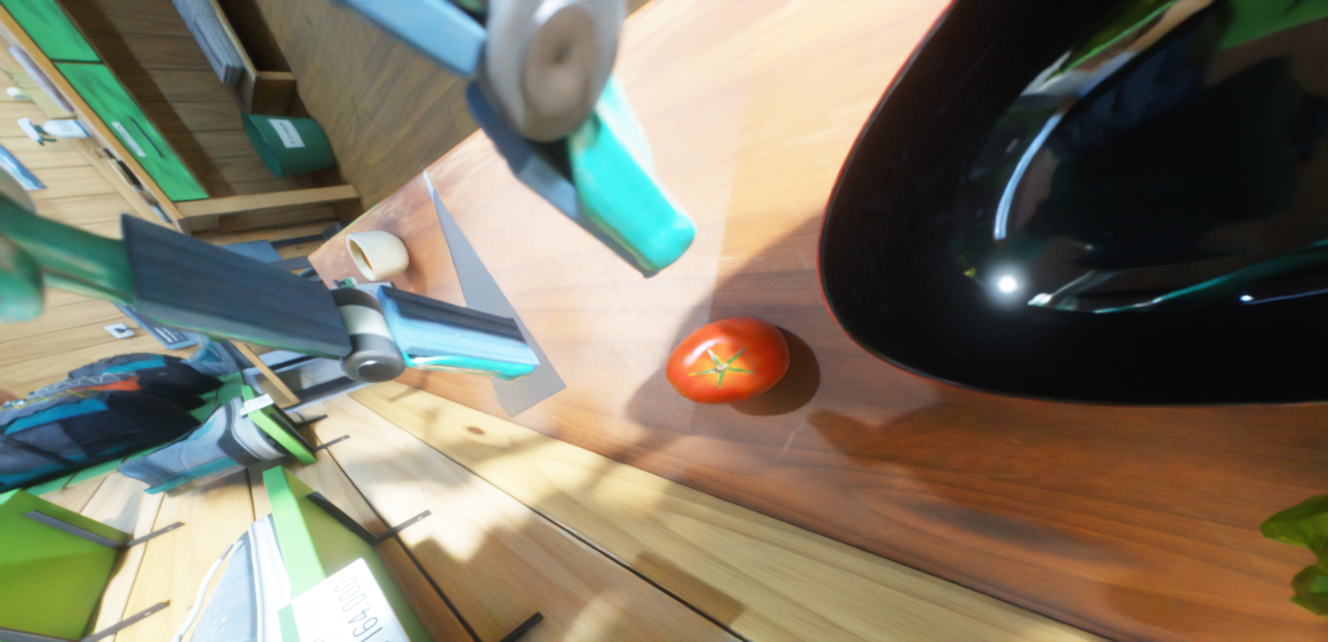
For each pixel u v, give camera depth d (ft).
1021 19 0.253
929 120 0.303
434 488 1.410
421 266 1.372
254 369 5.777
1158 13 0.250
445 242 1.152
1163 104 0.276
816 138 0.443
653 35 0.482
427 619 0.883
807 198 0.486
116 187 5.262
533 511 1.170
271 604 0.620
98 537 1.387
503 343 0.312
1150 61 0.266
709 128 0.508
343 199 5.704
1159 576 0.499
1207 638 0.508
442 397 2.412
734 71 0.453
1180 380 0.285
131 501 1.896
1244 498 0.403
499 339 0.311
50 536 1.248
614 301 0.837
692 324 0.736
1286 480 0.377
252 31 4.763
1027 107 0.301
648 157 0.171
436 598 0.934
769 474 0.867
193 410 3.654
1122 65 0.272
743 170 0.513
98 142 4.880
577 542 1.008
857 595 0.729
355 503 1.429
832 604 0.723
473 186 0.900
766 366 0.566
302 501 0.862
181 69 5.111
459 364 0.284
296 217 6.522
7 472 2.310
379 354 0.238
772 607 0.741
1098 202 0.320
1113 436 0.440
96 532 1.433
